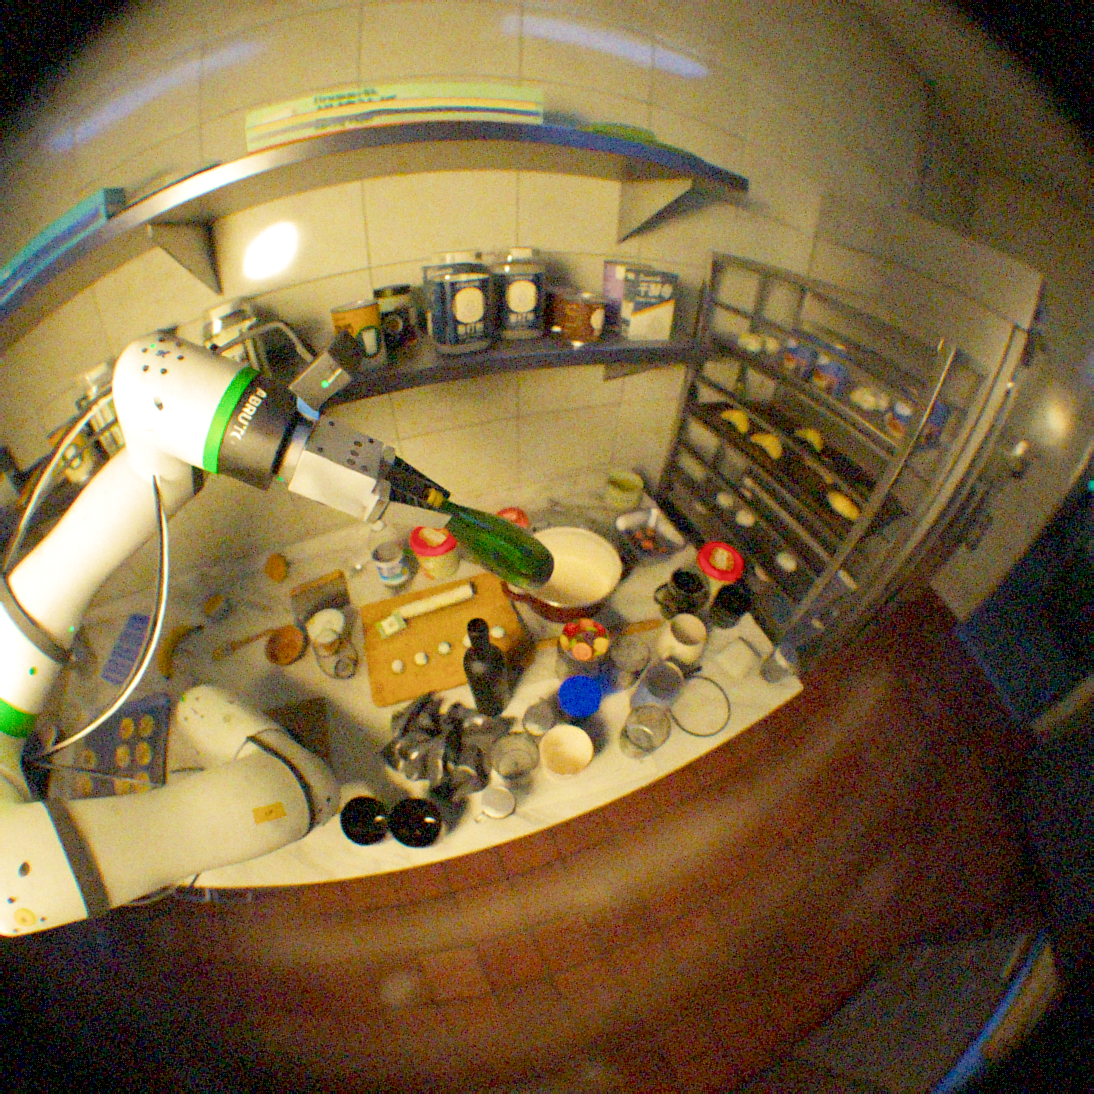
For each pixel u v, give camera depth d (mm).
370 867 481
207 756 368
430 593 879
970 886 608
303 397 259
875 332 753
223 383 235
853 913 784
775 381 715
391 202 508
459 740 660
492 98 286
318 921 854
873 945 638
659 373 1008
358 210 495
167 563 281
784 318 991
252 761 344
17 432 324
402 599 864
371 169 387
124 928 468
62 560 185
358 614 850
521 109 308
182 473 291
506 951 870
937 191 619
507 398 910
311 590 879
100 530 223
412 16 209
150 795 200
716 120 493
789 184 642
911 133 420
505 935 915
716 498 1288
